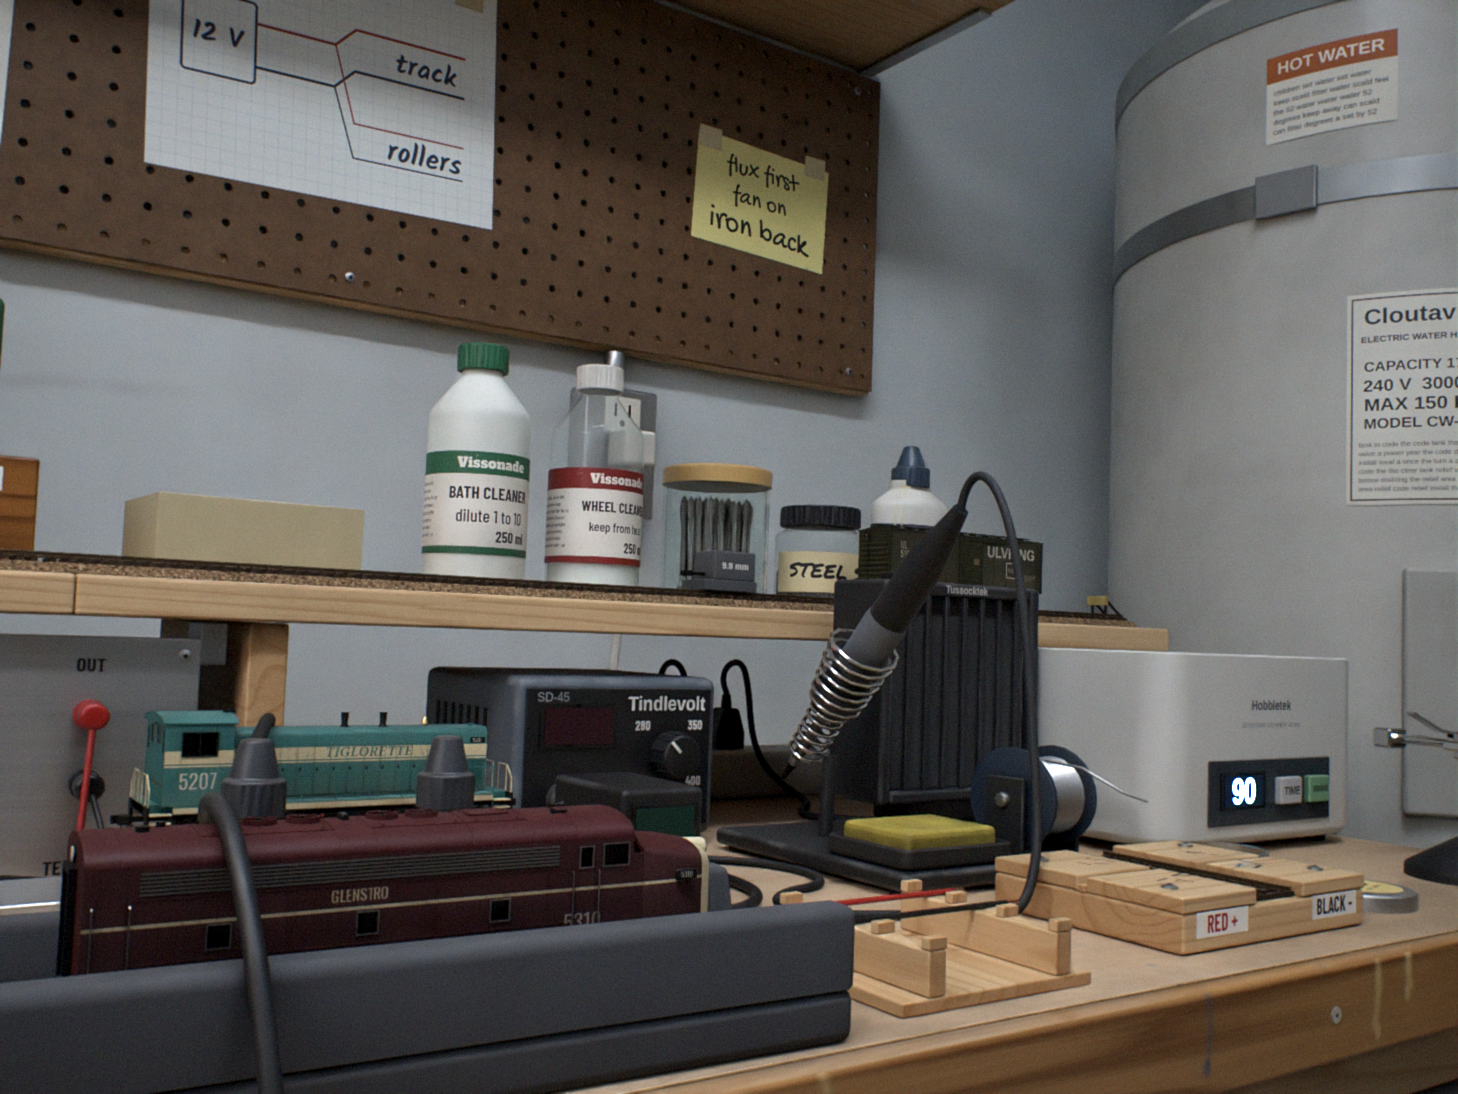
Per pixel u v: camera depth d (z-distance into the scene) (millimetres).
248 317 957
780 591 903
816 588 888
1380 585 1020
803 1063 362
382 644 1007
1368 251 1042
